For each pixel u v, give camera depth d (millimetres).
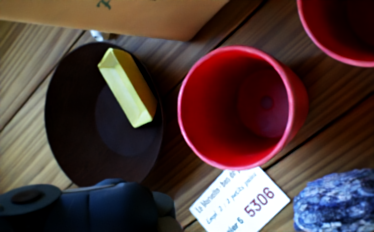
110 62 515
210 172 505
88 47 519
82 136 576
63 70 546
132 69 470
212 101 439
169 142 530
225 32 482
